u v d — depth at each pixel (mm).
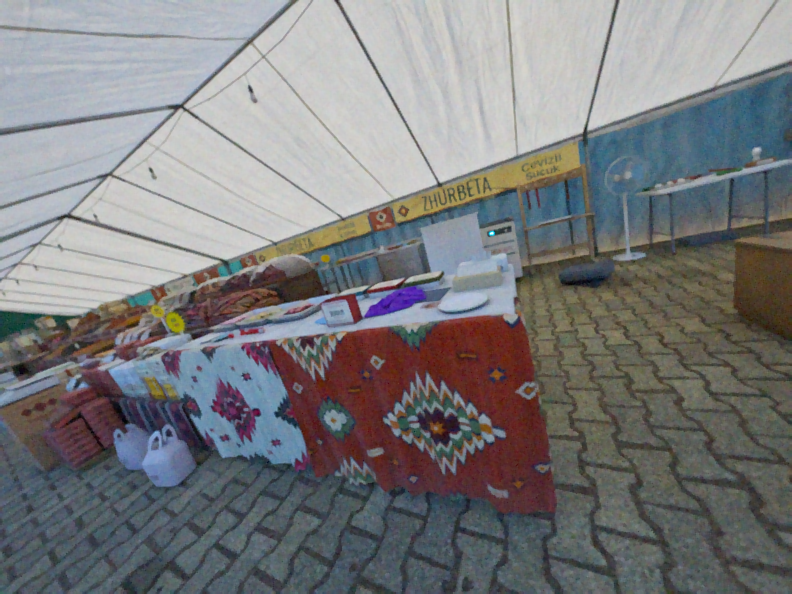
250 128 2927
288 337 1053
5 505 1681
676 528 715
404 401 866
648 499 797
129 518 1299
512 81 2514
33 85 1384
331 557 886
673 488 806
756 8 2045
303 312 1335
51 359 3910
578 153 3280
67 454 1770
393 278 3990
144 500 1391
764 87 2612
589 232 3298
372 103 2733
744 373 1132
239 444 1435
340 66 2358
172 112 2649
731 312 1568
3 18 975
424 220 4420
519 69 2415
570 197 3562
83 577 1050
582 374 1416
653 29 2155
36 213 3290
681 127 2937
